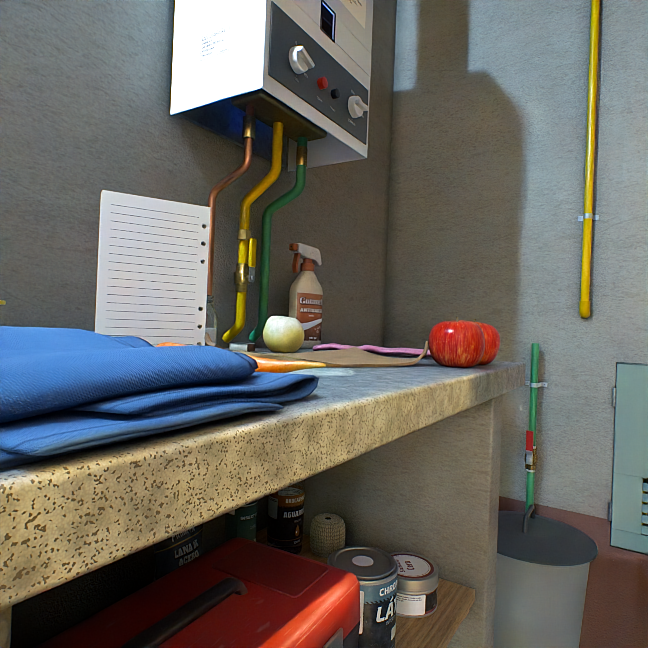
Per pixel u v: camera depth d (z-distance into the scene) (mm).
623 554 1299
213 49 827
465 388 613
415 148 1653
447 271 1581
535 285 1437
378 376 570
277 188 1173
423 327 1620
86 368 250
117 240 586
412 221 1652
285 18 807
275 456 288
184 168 931
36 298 708
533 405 1384
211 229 946
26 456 183
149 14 855
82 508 187
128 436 210
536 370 1385
